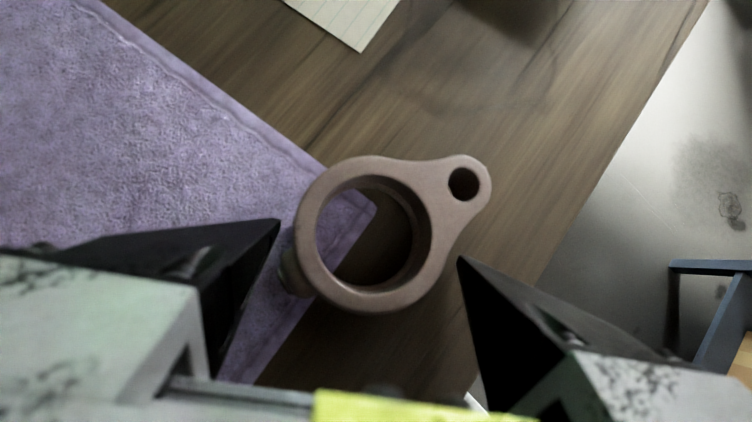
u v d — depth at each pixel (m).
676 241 1.194
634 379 0.059
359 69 0.139
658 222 1.196
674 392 0.058
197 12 0.134
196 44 0.132
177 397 0.052
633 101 0.154
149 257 0.063
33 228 0.113
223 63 0.132
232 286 0.074
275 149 0.128
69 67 0.122
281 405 0.055
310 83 0.136
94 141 0.120
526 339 0.077
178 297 0.051
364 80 0.139
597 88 0.153
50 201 0.115
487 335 0.095
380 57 0.141
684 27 0.164
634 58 0.158
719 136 1.283
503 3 0.153
